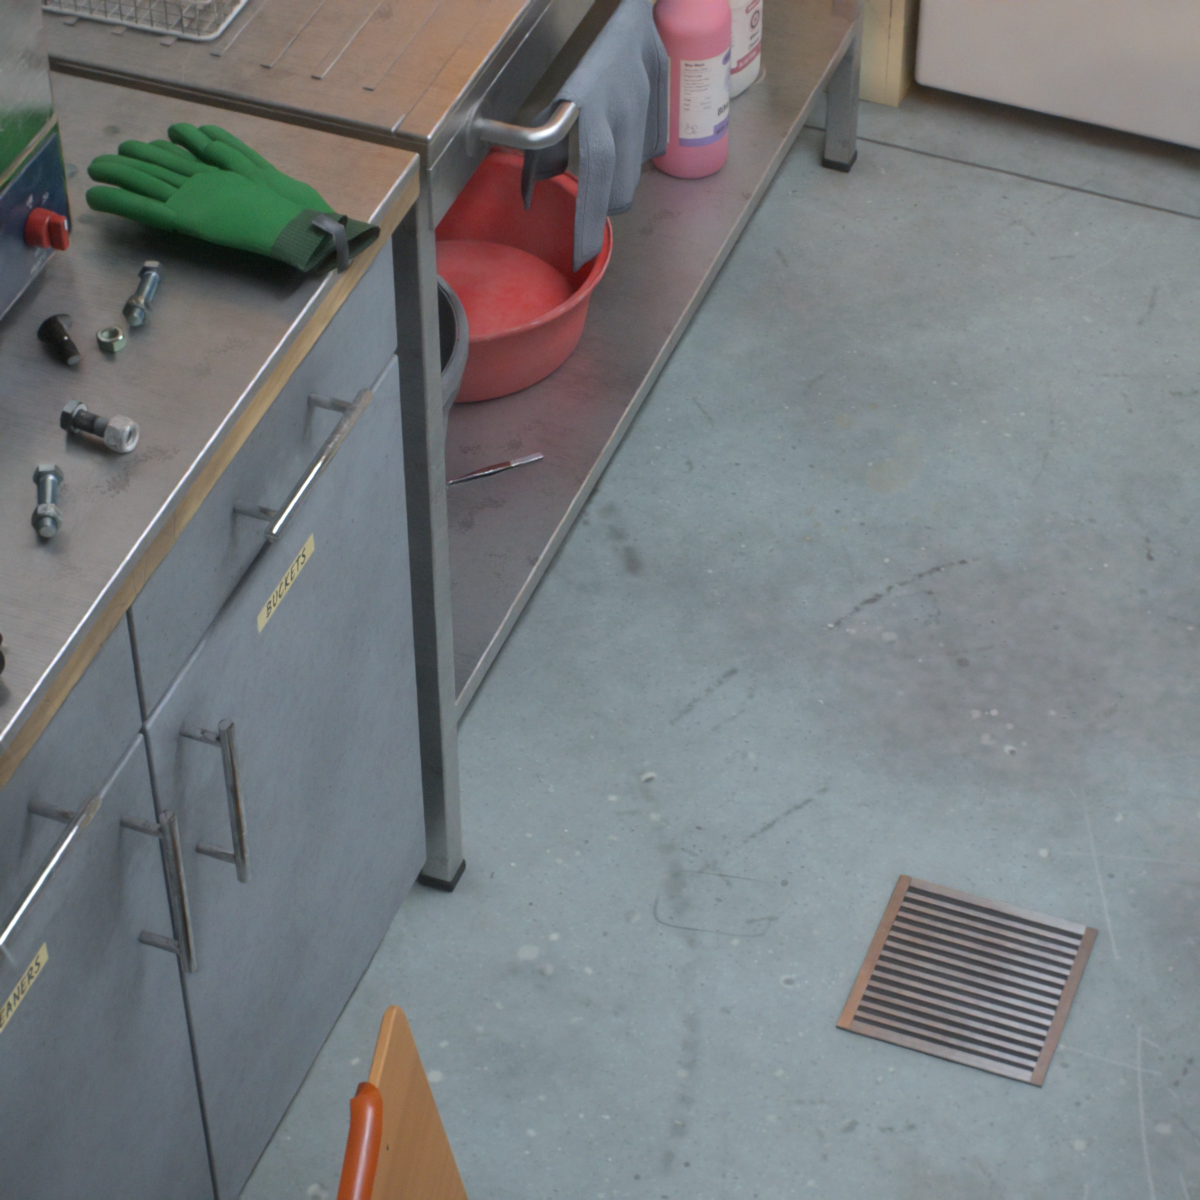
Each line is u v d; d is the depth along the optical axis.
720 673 3.280
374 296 2.461
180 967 2.438
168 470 2.154
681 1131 2.864
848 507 3.461
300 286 2.297
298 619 2.484
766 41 3.708
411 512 2.734
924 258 3.776
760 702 3.251
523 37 2.572
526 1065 2.918
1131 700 3.252
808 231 3.813
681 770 3.183
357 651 2.636
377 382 2.522
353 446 2.502
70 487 2.142
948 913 3.046
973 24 3.867
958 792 3.161
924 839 3.116
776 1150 2.848
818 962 3.005
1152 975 2.992
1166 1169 2.829
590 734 3.219
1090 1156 2.841
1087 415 3.572
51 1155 2.276
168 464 2.159
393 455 2.596
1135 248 3.792
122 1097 2.382
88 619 2.055
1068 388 3.605
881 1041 2.937
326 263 2.313
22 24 2.156
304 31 2.544
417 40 2.533
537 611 3.346
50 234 2.243
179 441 2.176
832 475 3.498
